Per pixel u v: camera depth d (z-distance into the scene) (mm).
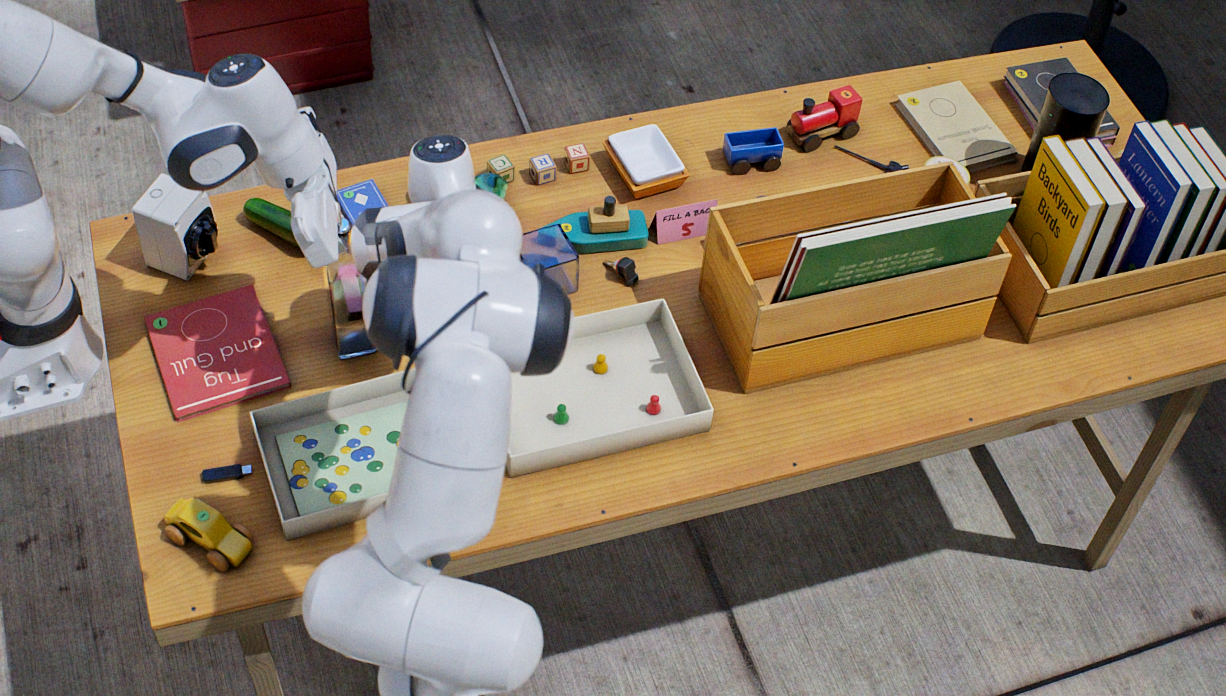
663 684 2753
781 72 3793
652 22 3883
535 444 2160
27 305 2028
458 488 1520
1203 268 2326
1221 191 2265
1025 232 2376
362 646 1568
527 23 3853
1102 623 2876
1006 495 3050
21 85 1664
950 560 2948
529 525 2081
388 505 1555
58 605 2766
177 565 2006
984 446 3122
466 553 2050
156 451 2116
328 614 1567
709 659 2790
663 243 2411
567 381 2231
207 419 2155
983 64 2733
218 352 2215
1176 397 2533
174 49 3730
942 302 2215
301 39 3520
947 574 2929
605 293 2342
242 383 2183
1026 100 2637
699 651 2799
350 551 1589
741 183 2504
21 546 2838
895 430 2215
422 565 1549
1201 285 2366
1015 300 2335
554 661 2769
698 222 2411
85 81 1715
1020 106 2667
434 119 3617
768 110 2617
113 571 2821
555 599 2849
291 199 1967
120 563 2832
